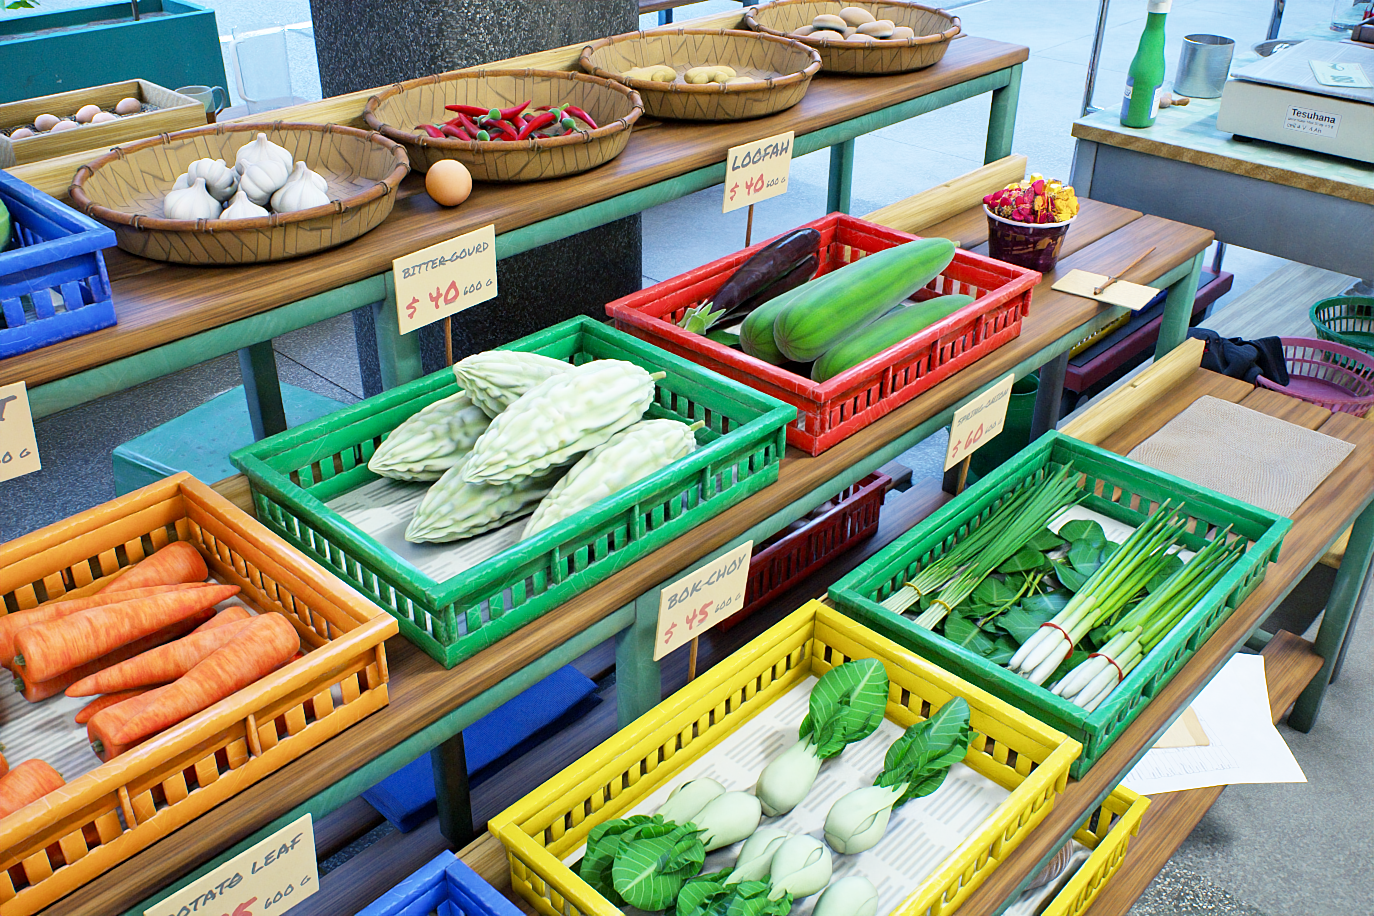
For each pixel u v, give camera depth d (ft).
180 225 3.454
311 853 2.759
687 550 3.598
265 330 3.566
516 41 5.273
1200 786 5.325
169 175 4.140
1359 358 7.800
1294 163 5.832
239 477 3.621
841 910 3.170
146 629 3.002
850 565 6.673
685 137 4.751
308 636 3.171
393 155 4.047
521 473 3.430
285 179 3.807
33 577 3.174
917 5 6.063
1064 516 4.926
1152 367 5.749
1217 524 4.638
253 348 4.647
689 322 4.527
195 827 2.686
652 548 3.558
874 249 5.124
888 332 4.223
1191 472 5.224
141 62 12.424
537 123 4.416
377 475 3.880
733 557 3.571
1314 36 8.104
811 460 4.015
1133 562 4.325
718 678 3.729
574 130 4.750
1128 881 4.894
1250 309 8.962
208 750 2.658
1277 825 5.771
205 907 2.584
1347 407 7.689
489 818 5.138
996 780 3.713
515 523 3.663
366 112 4.368
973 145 14.652
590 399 3.530
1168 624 4.142
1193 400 5.793
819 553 6.572
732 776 3.715
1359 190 5.593
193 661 2.944
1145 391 5.634
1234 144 6.077
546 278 5.882
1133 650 4.007
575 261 5.981
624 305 4.401
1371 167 5.792
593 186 4.286
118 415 8.952
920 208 5.704
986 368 4.595
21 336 3.111
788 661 4.091
